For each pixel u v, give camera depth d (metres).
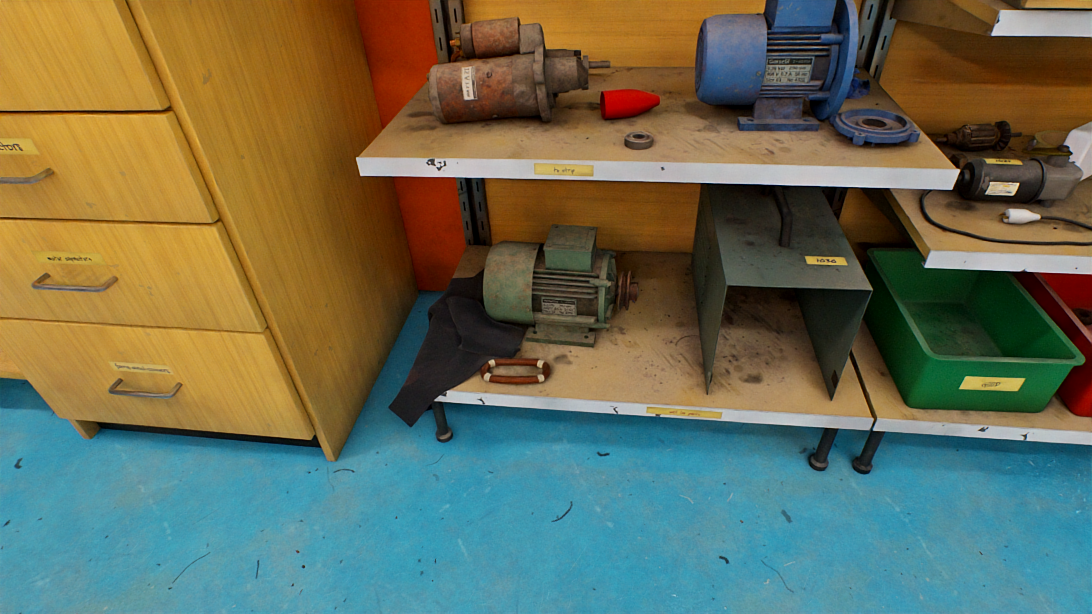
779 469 1.105
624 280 1.098
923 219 0.878
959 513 1.017
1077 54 1.021
